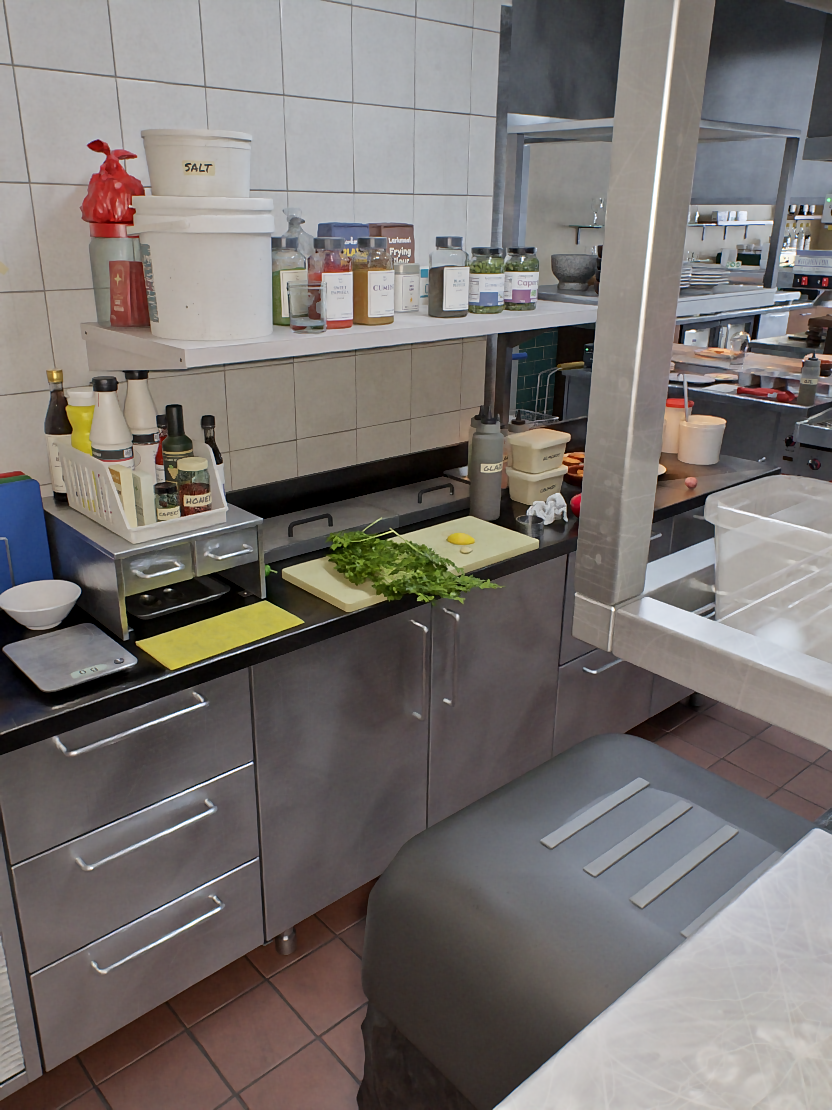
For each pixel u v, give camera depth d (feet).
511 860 2.589
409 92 7.645
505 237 8.682
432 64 7.720
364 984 2.806
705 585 2.062
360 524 7.438
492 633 7.412
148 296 5.722
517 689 7.869
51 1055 5.653
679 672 1.747
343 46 7.121
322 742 6.456
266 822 6.311
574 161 21.606
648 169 1.551
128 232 5.551
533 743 8.275
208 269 5.469
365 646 6.471
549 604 7.830
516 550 7.098
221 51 6.497
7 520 5.971
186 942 6.131
